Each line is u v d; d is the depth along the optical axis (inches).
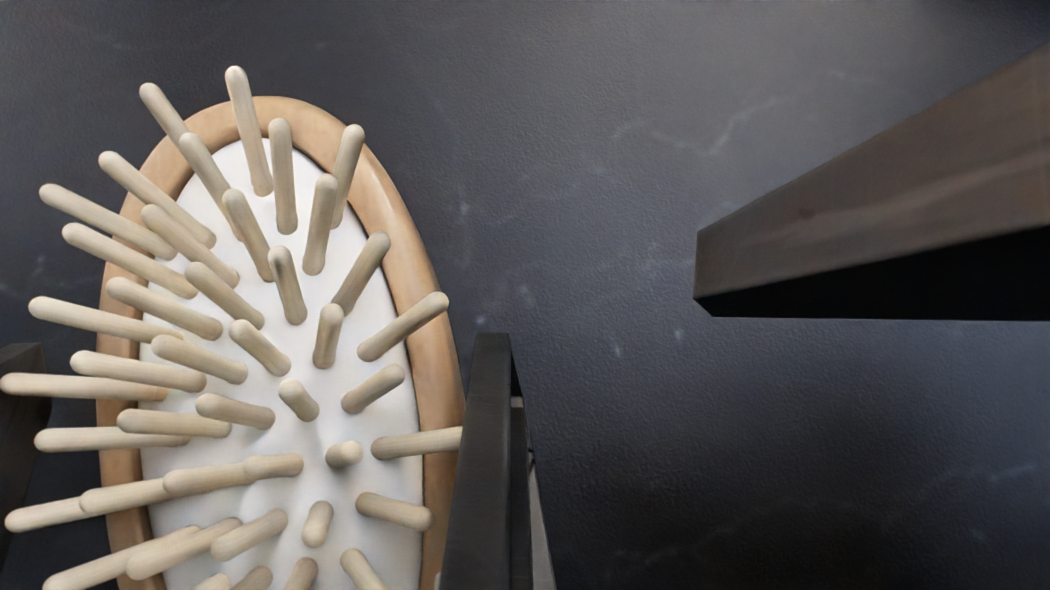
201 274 3.89
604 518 5.12
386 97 5.85
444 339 4.76
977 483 5.08
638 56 5.85
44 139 5.88
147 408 4.66
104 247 4.22
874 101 5.71
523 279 5.50
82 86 5.97
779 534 5.05
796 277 2.42
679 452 5.19
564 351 5.37
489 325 5.43
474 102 5.82
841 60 5.79
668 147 5.68
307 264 4.65
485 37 5.93
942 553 4.99
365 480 4.46
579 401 5.29
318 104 5.86
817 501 5.09
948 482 5.09
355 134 4.23
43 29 6.10
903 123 2.13
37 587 5.14
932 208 2.00
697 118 5.72
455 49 5.92
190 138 4.12
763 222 2.60
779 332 5.35
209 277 3.95
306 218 4.86
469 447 3.02
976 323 5.31
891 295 2.56
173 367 4.41
